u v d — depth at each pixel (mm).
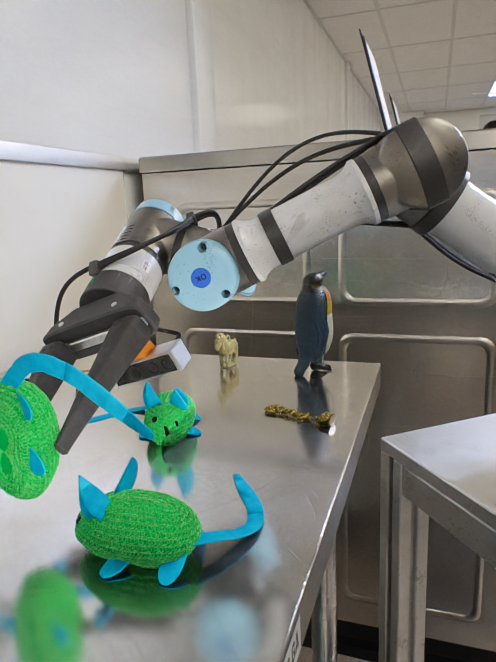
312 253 1155
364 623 1317
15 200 918
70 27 1577
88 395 350
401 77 6986
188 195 1216
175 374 837
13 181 913
